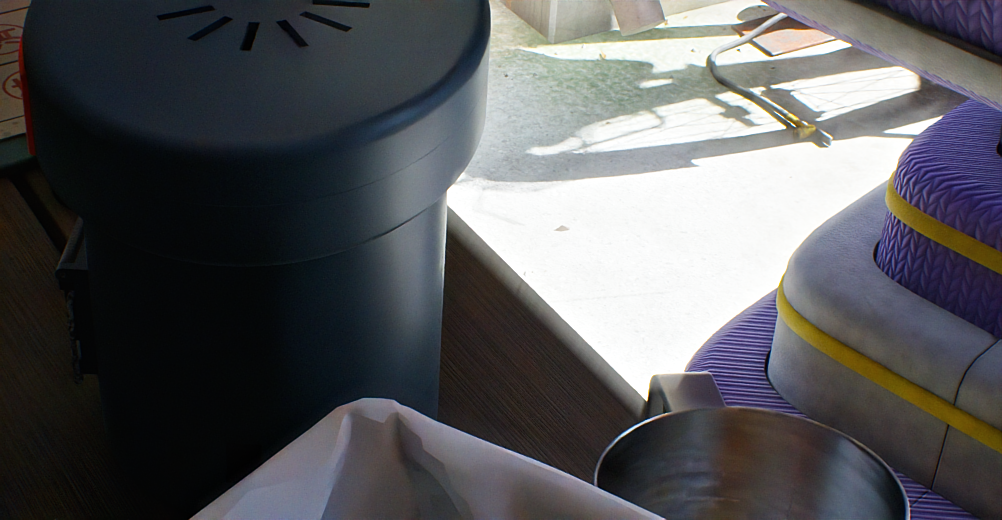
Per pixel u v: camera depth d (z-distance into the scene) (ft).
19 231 2.122
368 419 1.163
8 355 1.927
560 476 1.121
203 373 1.613
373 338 1.635
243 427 1.645
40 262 2.072
